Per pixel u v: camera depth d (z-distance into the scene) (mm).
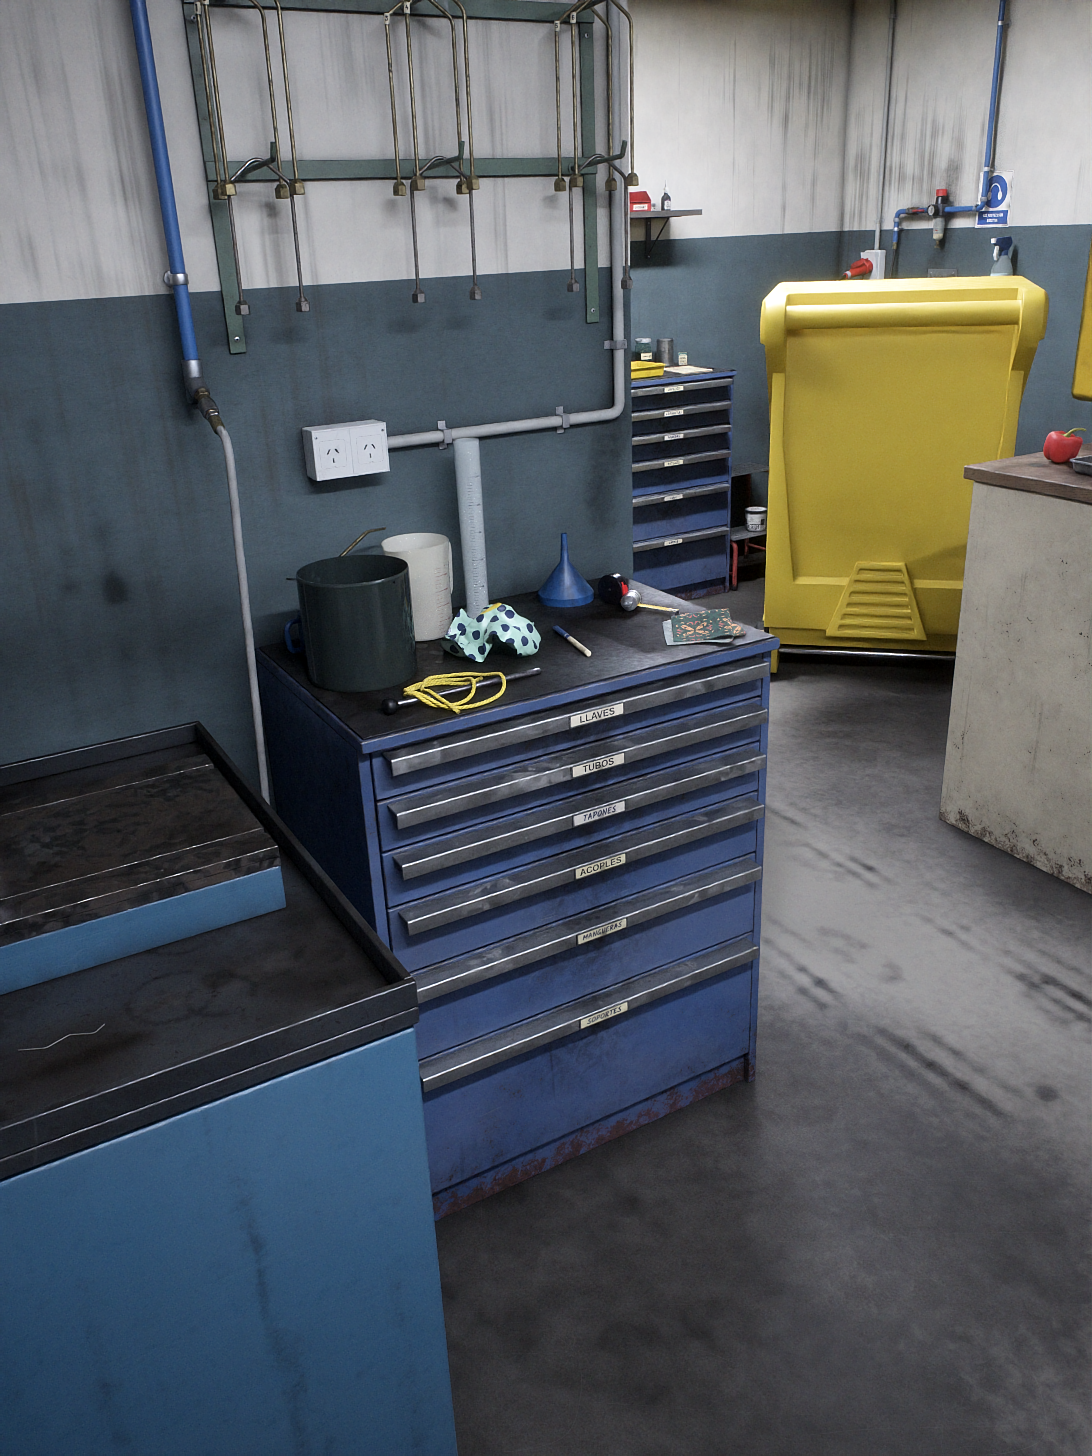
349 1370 1264
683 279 5081
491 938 1803
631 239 4894
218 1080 1062
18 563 1723
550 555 2181
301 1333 1212
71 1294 1057
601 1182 2022
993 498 2789
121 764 1713
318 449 1846
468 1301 1808
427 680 1731
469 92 1722
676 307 5108
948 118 4782
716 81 4859
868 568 3918
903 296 3579
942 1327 1733
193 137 1660
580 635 1923
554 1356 1714
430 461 2000
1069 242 4446
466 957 1790
